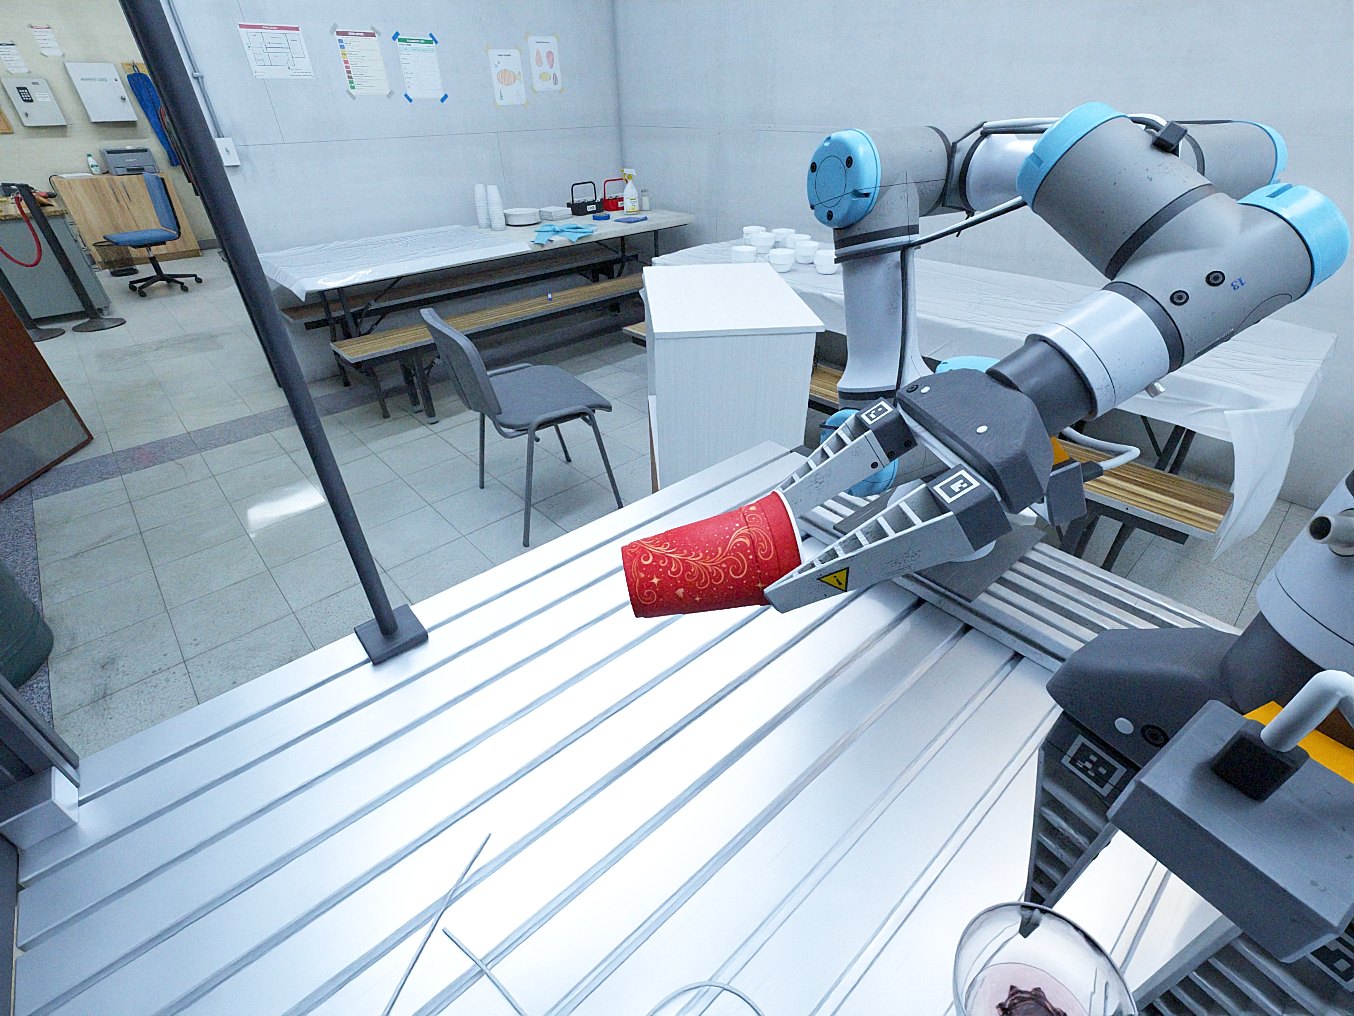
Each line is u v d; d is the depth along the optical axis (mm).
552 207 4044
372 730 581
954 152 527
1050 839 274
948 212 589
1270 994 217
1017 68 2587
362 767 549
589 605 718
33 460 2774
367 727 583
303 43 3062
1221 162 377
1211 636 221
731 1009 401
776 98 3432
